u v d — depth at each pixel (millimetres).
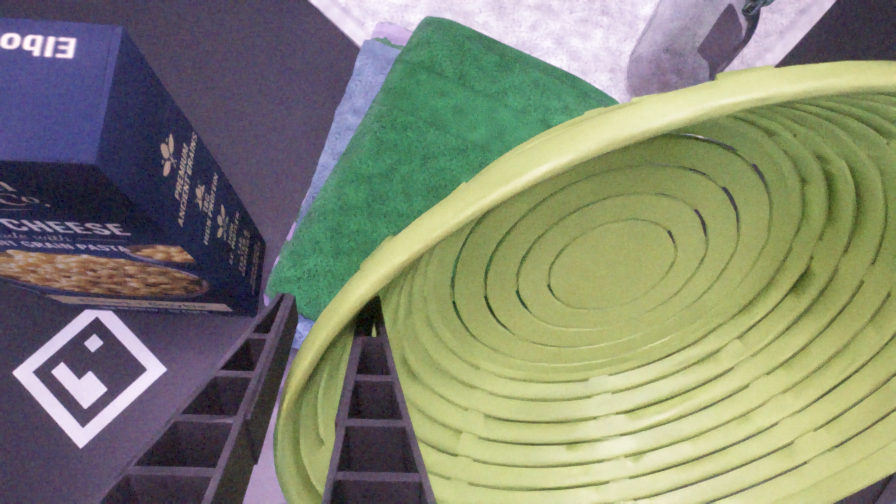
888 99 160
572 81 385
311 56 432
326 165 379
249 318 382
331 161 380
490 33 442
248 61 428
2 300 375
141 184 213
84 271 287
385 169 365
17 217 223
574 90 384
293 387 173
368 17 439
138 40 427
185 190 252
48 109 186
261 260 384
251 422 154
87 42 192
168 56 425
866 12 472
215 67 425
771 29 458
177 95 418
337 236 352
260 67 428
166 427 148
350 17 438
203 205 274
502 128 373
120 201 207
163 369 370
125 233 236
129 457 356
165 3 436
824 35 464
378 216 357
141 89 209
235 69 426
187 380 370
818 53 460
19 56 189
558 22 448
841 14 470
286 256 348
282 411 180
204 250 278
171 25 432
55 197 204
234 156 409
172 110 235
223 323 380
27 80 188
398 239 151
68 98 187
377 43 400
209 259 285
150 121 217
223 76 424
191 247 262
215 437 153
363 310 188
